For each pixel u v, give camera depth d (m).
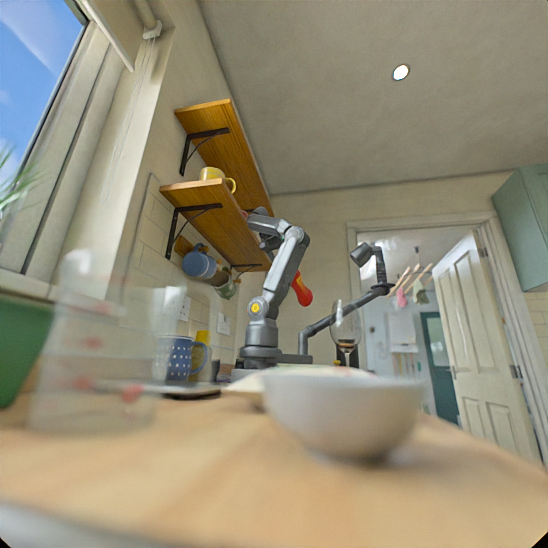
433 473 0.158
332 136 1.738
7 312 0.280
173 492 0.120
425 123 1.621
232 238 1.056
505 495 0.133
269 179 2.163
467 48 1.248
